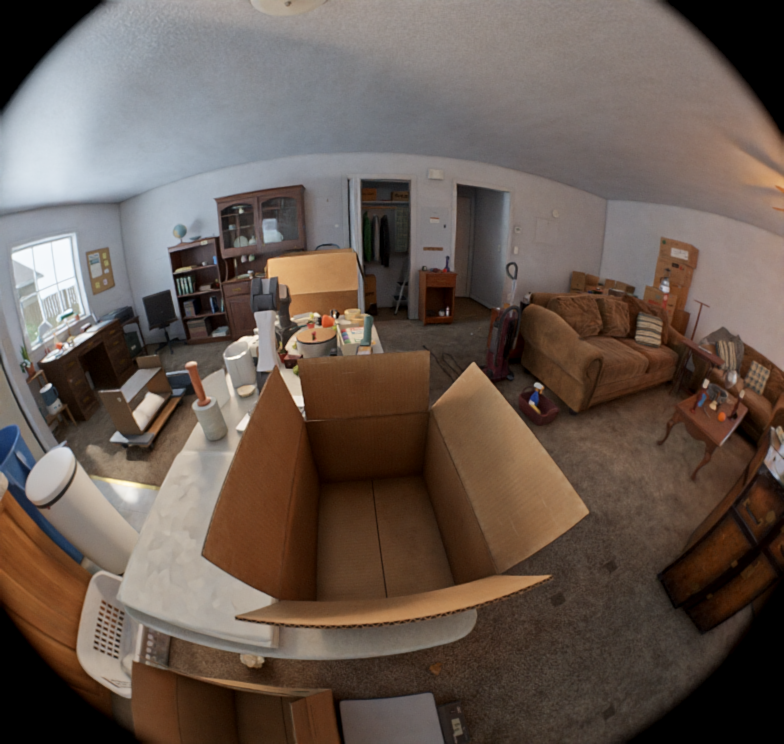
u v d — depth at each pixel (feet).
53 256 4.645
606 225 12.334
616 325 7.074
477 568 0.999
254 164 9.010
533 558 3.187
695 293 7.264
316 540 1.567
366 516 1.800
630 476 4.152
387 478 2.131
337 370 1.687
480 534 1.012
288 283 5.635
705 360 5.244
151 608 0.784
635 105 2.256
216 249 9.528
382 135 7.624
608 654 1.261
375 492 2.002
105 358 7.013
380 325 12.665
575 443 5.388
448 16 1.677
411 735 0.891
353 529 1.697
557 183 11.064
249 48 2.085
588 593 2.344
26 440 2.481
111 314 7.777
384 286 14.925
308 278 5.688
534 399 6.586
